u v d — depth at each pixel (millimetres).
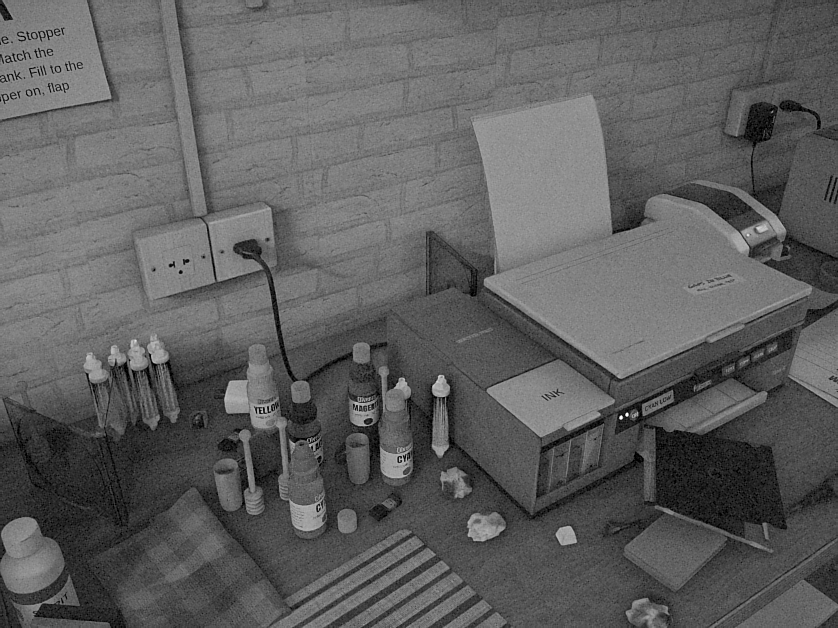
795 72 1553
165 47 885
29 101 830
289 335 1158
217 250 999
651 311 933
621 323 911
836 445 973
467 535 851
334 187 1088
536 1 1137
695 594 786
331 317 1186
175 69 893
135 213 951
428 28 1060
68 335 972
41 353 963
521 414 822
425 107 1113
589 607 773
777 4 1428
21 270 907
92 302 970
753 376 1037
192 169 955
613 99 1310
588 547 837
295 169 1043
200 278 1003
